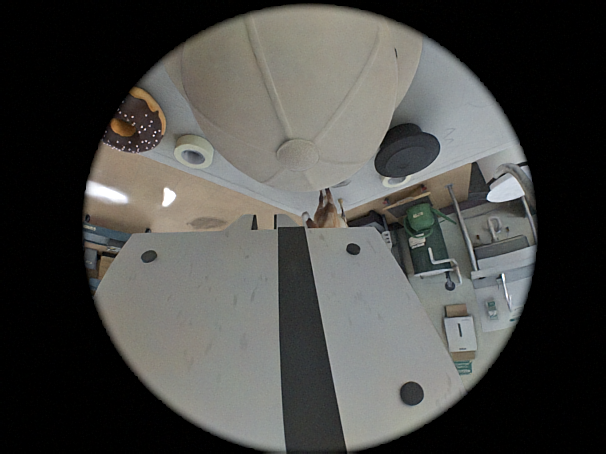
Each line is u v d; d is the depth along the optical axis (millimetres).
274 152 132
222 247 81
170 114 230
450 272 2120
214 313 58
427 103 239
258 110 105
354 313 62
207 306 60
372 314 62
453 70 190
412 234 1950
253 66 87
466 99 227
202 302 61
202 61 89
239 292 65
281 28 76
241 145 129
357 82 99
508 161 671
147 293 61
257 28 75
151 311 56
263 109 104
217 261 75
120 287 61
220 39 79
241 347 51
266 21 74
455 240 2159
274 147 128
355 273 75
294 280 70
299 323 57
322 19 76
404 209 1994
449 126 275
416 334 57
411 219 1924
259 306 62
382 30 94
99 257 3346
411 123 271
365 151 149
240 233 89
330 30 79
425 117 261
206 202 1867
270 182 173
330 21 77
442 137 298
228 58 85
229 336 53
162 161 308
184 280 67
